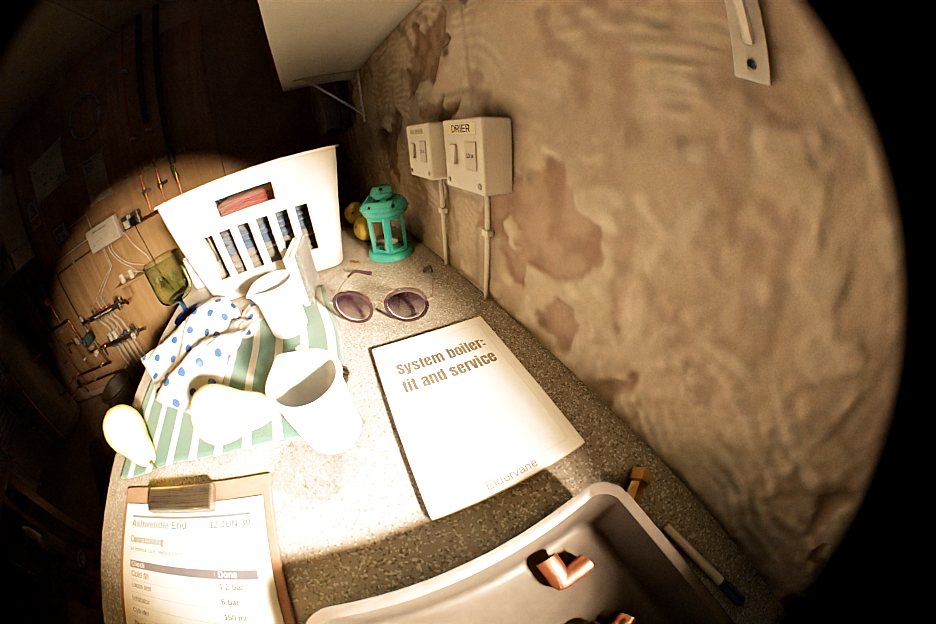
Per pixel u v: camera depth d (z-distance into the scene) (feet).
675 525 0.357
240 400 0.748
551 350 1.018
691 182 0.362
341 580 0.422
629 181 0.517
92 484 1.987
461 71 0.916
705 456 0.394
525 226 0.985
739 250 0.297
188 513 0.490
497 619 0.309
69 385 3.087
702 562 0.211
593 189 0.627
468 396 0.863
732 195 0.281
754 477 0.223
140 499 0.467
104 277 3.347
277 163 1.271
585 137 0.583
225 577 0.353
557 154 0.706
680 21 0.181
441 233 1.693
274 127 3.949
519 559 0.411
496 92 0.803
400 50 1.277
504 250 1.162
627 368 0.677
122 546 0.276
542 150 0.745
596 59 0.426
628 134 0.463
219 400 0.693
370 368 1.044
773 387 0.227
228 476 0.648
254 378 1.024
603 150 0.549
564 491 0.566
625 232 0.581
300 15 0.780
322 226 1.614
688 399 0.466
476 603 0.354
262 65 3.222
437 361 1.009
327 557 0.474
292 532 0.524
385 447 0.761
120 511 0.393
